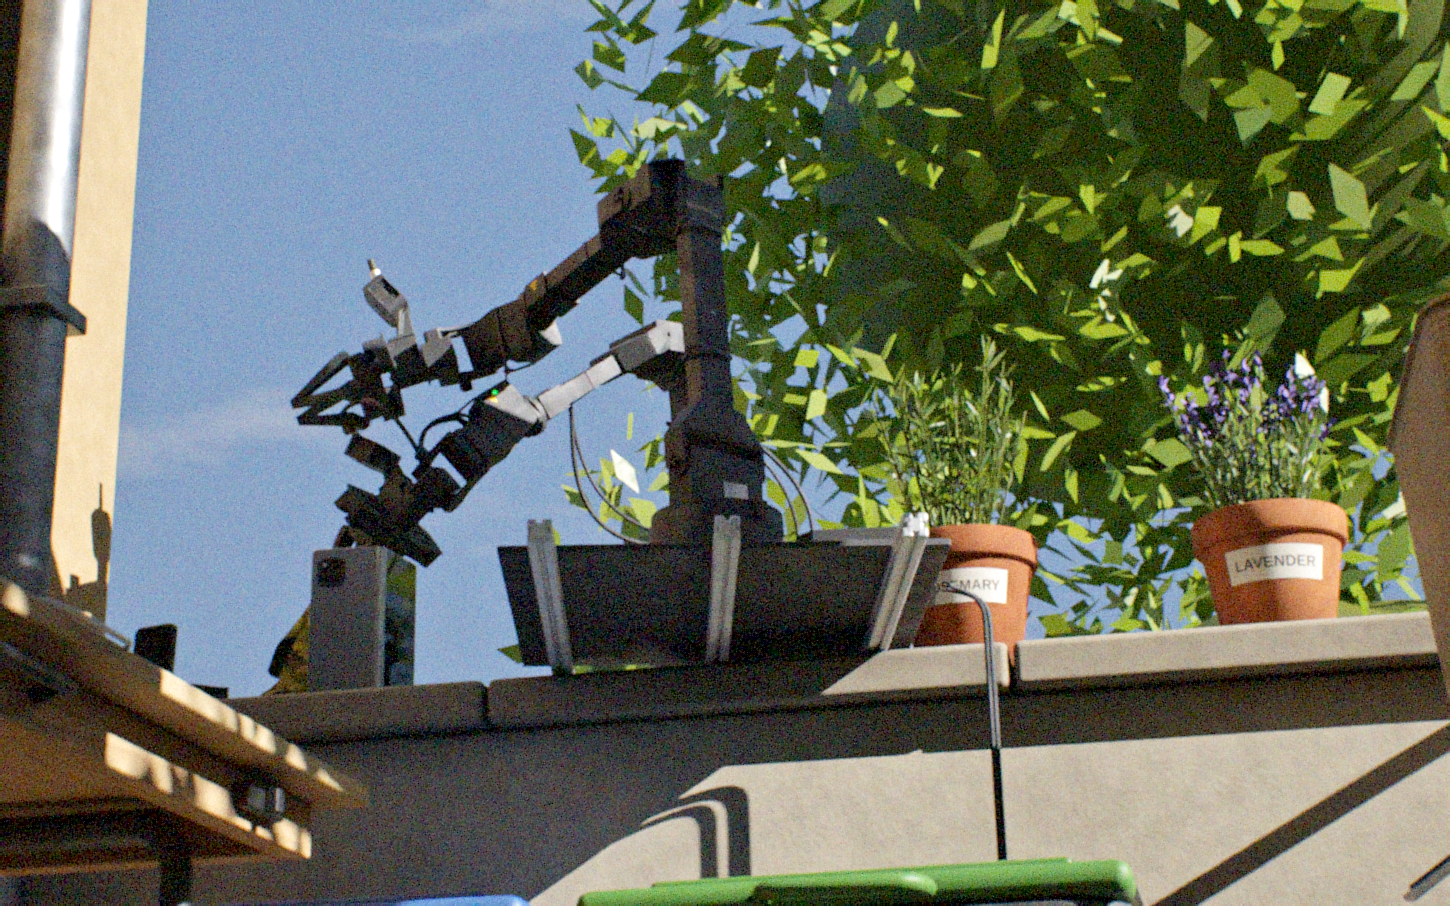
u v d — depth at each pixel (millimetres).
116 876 2233
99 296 2600
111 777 1276
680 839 2138
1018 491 7913
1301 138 6364
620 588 1998
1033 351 7766
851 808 2116
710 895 1647
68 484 2484
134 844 1501
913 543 1839
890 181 7908
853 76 6554
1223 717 2078
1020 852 2074
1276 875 2025
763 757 2148
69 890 2238
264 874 2205
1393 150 7387
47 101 2356
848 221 8297
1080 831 2070
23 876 2128
